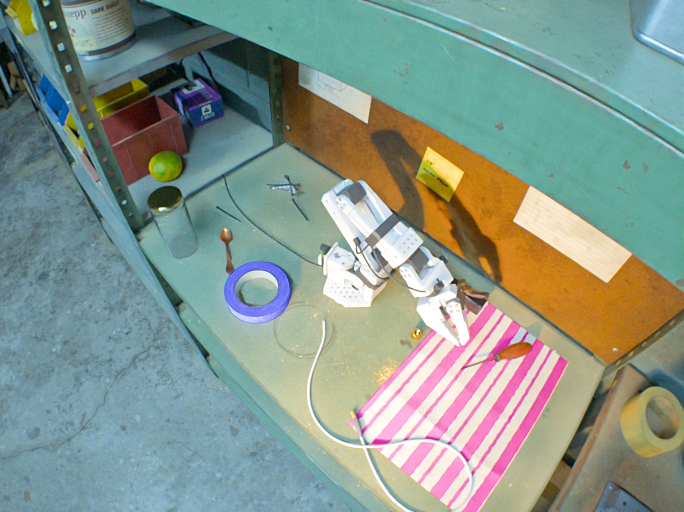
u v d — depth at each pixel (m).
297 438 0.846
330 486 1.077
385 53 0.098
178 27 0.706
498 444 0.561
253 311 0.669
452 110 0.095
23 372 1.316
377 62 0.102
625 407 0.548
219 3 0.133
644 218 0.072
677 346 0.523
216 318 0.682
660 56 0.086
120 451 1.190
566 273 0.611
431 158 0.691
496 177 0.614
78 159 0.942
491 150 0.093
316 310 0.706
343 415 0.588
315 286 0.738
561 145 0.079
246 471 1.204
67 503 1.036
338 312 0.706
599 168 0.075
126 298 1.594
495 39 0.075
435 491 0.515
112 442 1.206
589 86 0.067
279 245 0.794
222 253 0.773
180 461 1.199
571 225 0.556
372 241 0.564
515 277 0.704
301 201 0.875
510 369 0.645
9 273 1.611
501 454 0.551
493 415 0.593
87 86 0.536
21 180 2.038
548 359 0.659
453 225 0.748
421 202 0.776
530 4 0.096
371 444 0.561
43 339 1.423
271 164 0.950
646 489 0.465
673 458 0.493
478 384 0.627
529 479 0.524
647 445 0.479
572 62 0.069
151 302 1.593
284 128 0.966
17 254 1.688
